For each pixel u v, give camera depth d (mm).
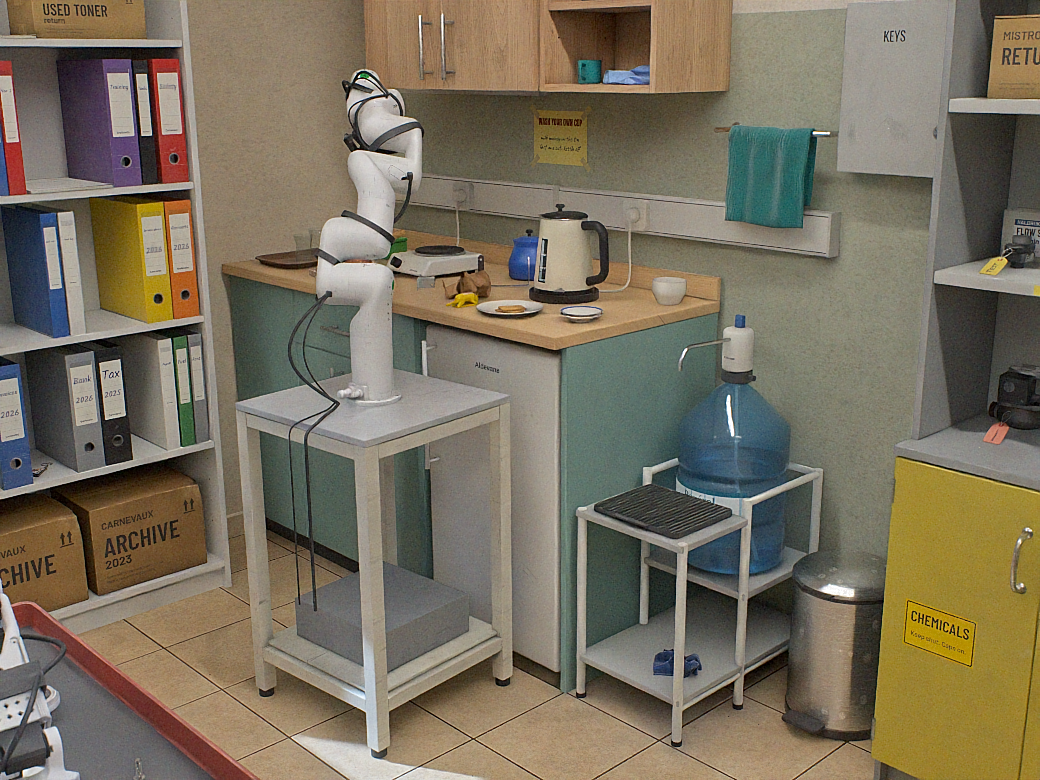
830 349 2835
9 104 2830
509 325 2757
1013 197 2419
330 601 2832
